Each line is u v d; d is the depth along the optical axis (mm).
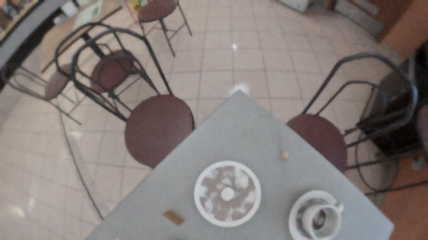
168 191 370
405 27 1098
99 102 598
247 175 367
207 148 408
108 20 2237
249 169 366
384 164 1005
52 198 1124
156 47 1594
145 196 366
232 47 1526
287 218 333
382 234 276
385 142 961
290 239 312
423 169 602
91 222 1060
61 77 950
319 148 662
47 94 899
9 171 1221
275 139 409
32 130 1465
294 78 1355
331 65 1410
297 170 375
